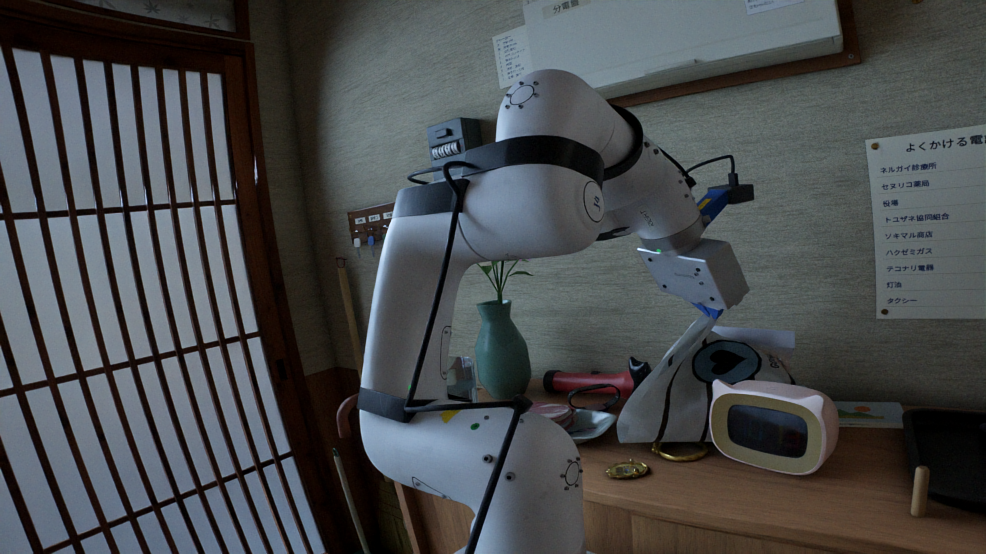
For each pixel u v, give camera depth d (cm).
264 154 135.1
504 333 91.9
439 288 33.5
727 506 48.1
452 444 30.8
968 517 38.0
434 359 39.3
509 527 28.5
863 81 59.5
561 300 98.5
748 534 46.9
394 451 33.3
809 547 42.8
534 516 28.3
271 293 138.6
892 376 64.7
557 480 28.6
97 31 98.7
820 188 66.6
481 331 93.7
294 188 143.2
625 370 92.9
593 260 92.5
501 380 91.4
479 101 100.3
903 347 63.2
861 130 61.2
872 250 63.8
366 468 157.4
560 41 76.2
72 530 93.2
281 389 139.7
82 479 95.7
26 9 87.7
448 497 31.8
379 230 125.2
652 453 63.7
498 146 34.0
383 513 150.2
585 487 57.1
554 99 32.8
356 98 123.4
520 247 34.2
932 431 53.6
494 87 97.4
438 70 105.1
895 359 64.1
